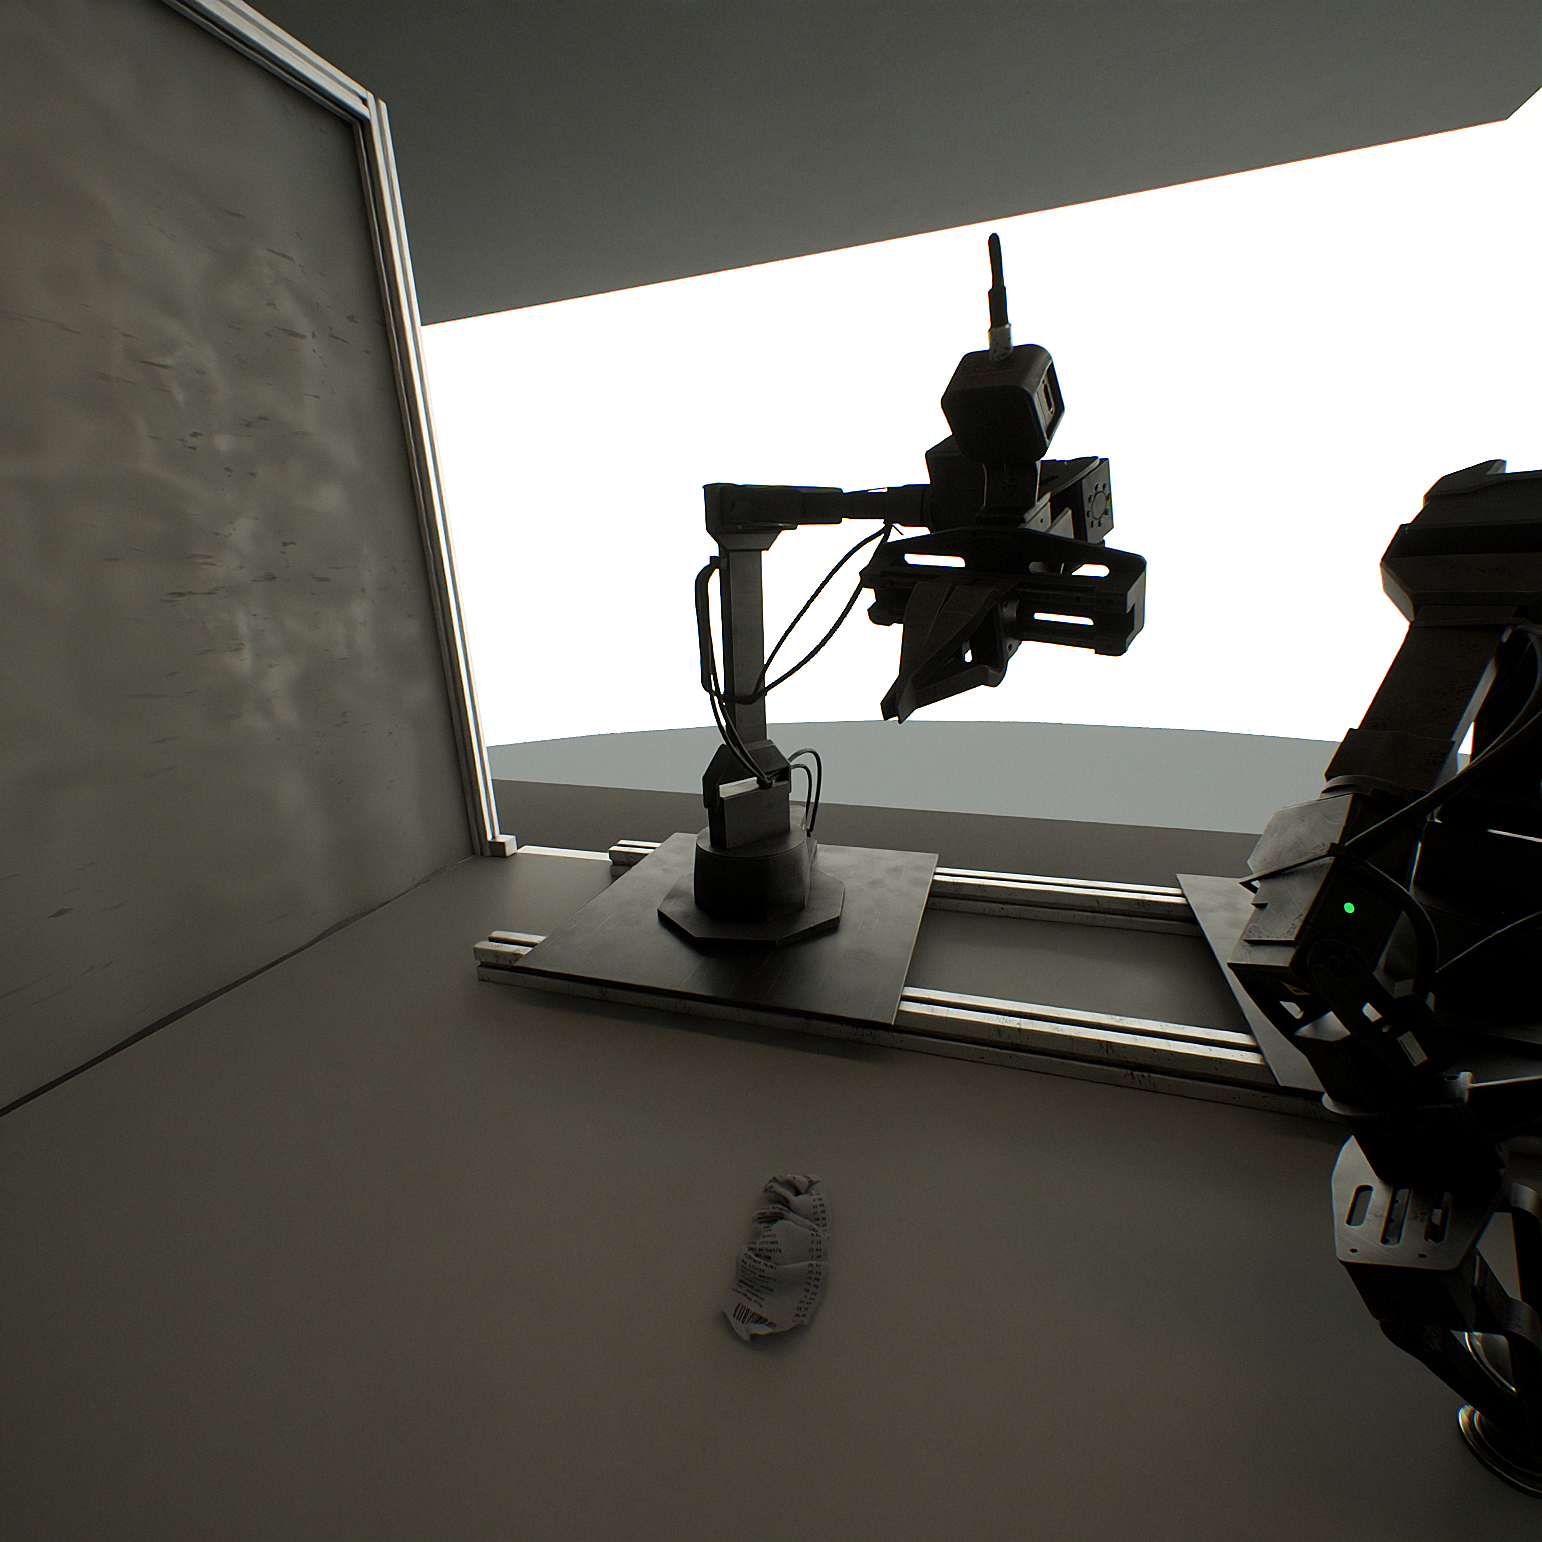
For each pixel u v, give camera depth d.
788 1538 0.328
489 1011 0.731
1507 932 0.313
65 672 0.654
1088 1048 0.592
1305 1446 0.355
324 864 0.912
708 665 0.679
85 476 0.659
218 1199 0.522
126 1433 0.381
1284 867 0.386
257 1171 0.545
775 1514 0.337
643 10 1.753
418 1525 0.339
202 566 0.751
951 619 0.351
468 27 1.786
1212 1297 0.425
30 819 0.633
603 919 0.812
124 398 0.682
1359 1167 0.366
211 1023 0.731
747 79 2.012
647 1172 0.528
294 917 0.867
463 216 2.709
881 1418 0.372
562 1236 0.480
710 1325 0.420
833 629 0.645
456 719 1.078
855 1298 0.432
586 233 2.880
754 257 3.164
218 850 0.782
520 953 0.759
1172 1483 0.343
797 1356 0.402
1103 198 2.775
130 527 0.693
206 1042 0.701
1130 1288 0.432
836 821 3.571
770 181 2.546
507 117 2.137
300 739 0.873
